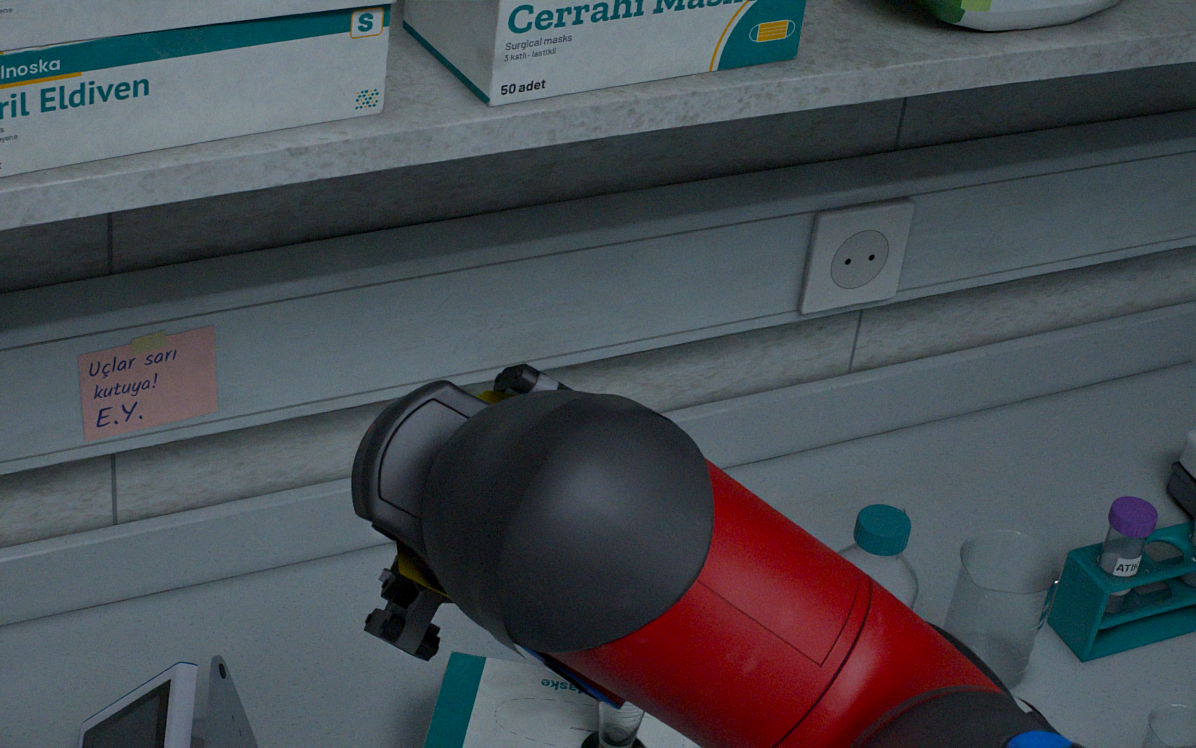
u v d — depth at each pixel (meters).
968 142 1.653
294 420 1.509
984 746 0.624
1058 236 1.698
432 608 0.945
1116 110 1.723
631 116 1.132
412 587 0.998
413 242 1.438
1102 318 1.862
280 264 1.397
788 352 1.701
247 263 1.394
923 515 1.694
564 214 1.490
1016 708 0.672
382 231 1.445
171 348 1.364
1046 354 1.825
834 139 1.597
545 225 1.475
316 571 1.557
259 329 1.389
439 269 1.430
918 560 1.646
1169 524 1.719
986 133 1.668
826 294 1.598
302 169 1.055
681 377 1.661
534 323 1.495
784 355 1.700
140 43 0.990
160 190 1.024
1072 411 1.841
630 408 0.742
